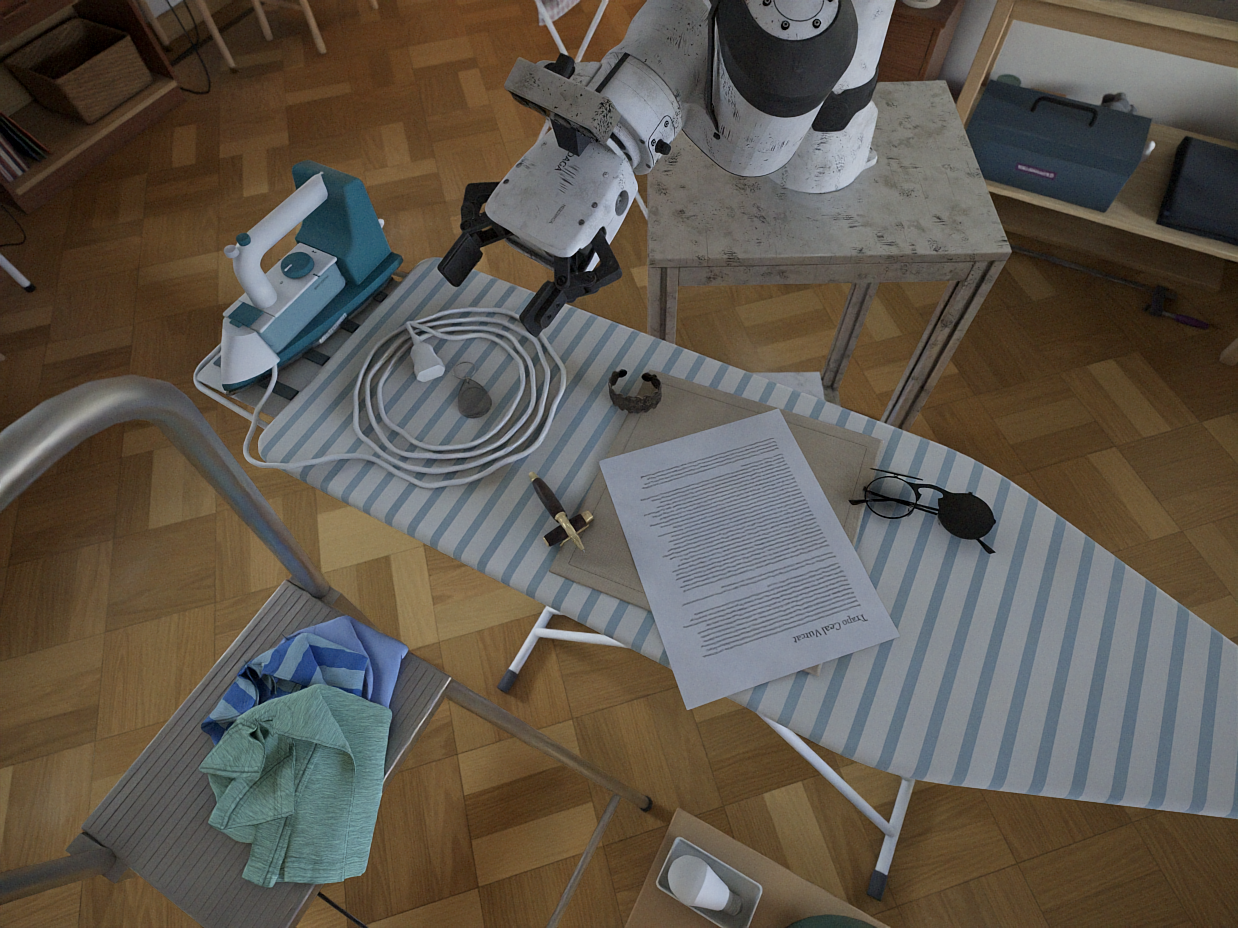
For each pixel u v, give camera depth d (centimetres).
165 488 183.3
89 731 152.5
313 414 82.1
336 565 170.4
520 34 288.7
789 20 48.2
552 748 101.0
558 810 141.3
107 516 179.6
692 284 97.5
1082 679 63.8
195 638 162.3
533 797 142.7
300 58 285.4
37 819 143.9
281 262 86.2
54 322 215.1
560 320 88.2
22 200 238.3
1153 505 170.8
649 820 139.8
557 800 142.2
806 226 95.4
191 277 223.0
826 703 63.6
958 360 195.4
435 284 92.2
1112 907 129.7
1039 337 198.5
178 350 207.5
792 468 75.9
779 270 95.1
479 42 286.7
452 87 271.2
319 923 132.9
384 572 169.0
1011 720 62.3
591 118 50.7
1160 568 162.6
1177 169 182.9
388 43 288.8
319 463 78.2
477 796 143.1
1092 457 178.2
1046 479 175.5
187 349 207.6
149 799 72.6
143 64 256.4
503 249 224.4
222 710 74.8
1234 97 188.6
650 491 75.1
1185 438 180.0
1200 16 138.9
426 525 74.2
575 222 56.5
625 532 72.7
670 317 103.0
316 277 86.2
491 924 131.8
